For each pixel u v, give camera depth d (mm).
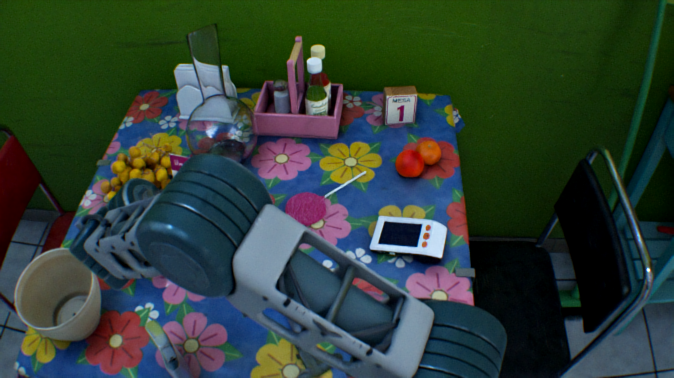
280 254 407
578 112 1302
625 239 1552
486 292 1161
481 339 438
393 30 1188
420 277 860
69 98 1420
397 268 875
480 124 1376
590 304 892
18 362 737
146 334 791
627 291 775
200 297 842
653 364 1413
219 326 804
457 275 857
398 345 416
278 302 395
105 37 1250
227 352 771
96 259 523
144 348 773
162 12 1190
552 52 1175
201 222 378
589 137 1362
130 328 798
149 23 1215
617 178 887
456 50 1211
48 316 781
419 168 993
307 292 417
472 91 1297
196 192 392
